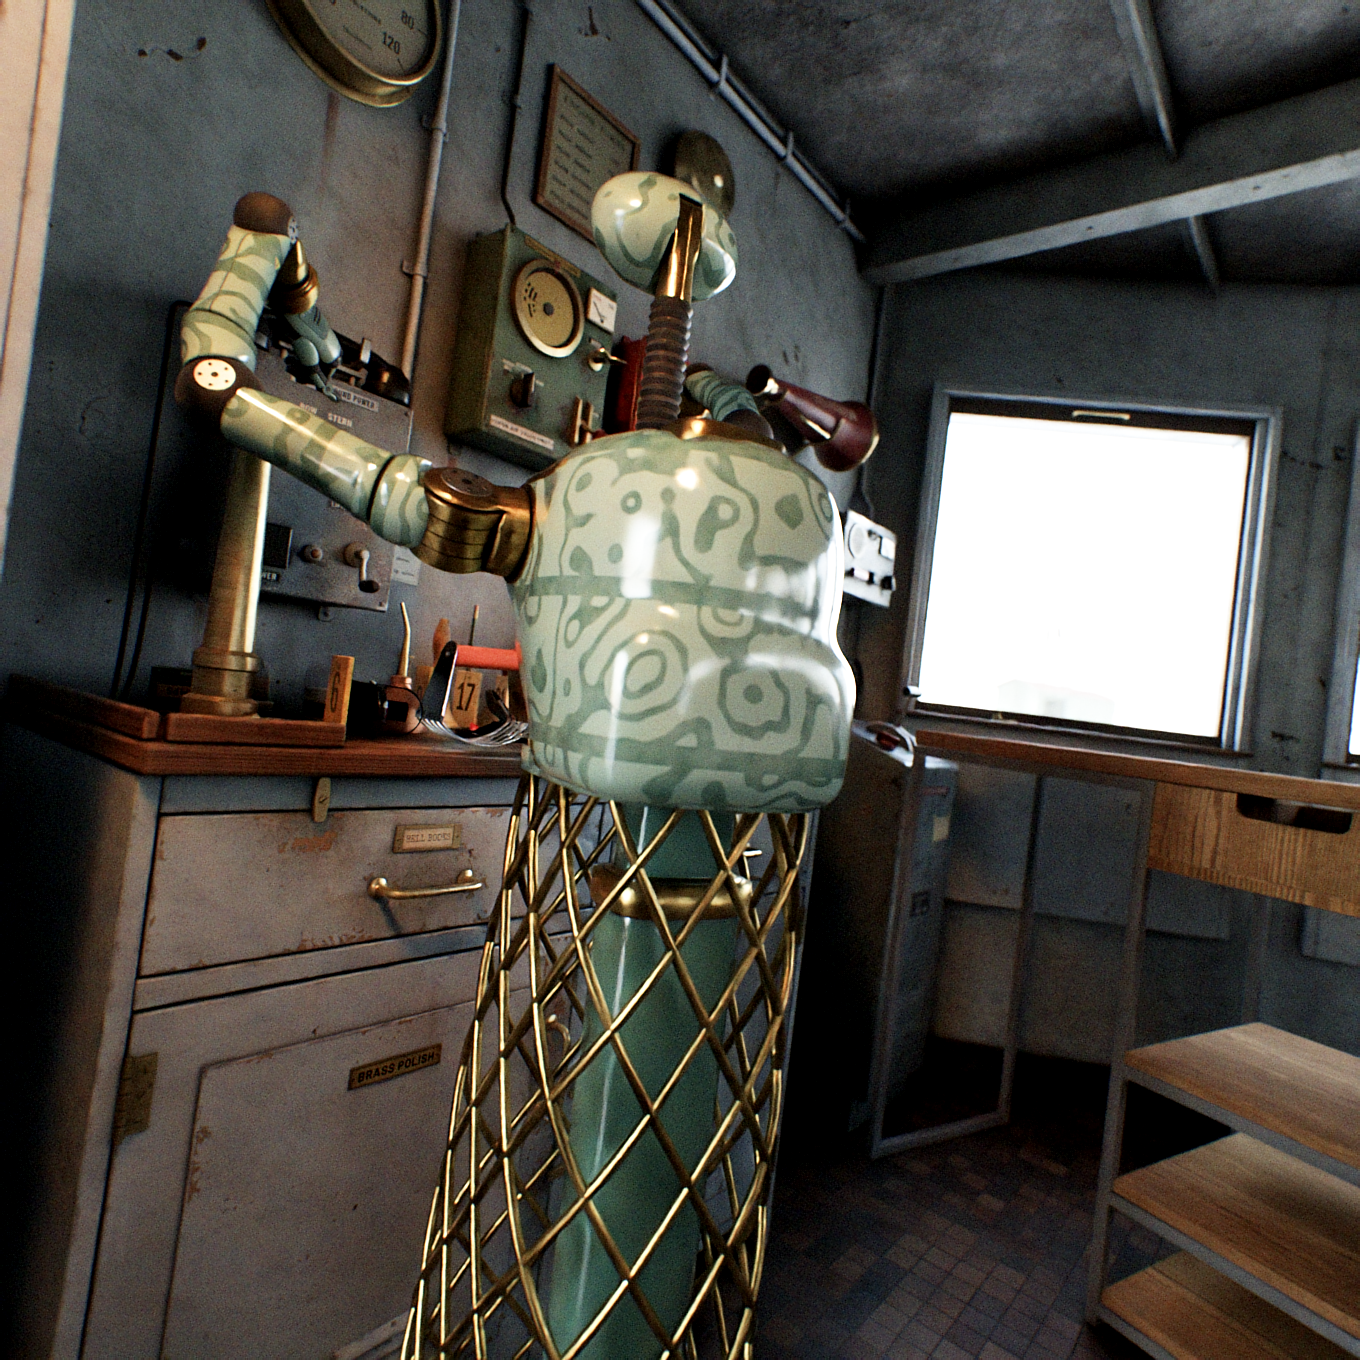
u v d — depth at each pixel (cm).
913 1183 185.4
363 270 124.1
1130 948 149.0
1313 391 239.2
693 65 176.1
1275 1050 158.3
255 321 79.3
